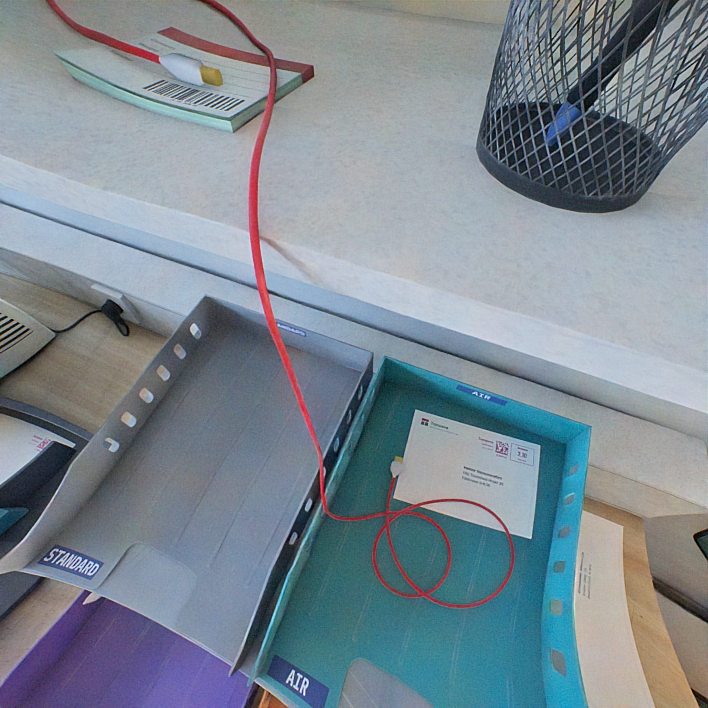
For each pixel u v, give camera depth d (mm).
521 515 428
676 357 112
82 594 490
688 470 507
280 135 179
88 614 518
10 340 706
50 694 502
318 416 495
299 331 506
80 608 500
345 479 452
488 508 433
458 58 235
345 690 348
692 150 174
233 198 152
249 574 395
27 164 164
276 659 355
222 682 486
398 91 206
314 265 142
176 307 658
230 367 535
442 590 388
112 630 517
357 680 351
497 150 153
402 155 170
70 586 548
